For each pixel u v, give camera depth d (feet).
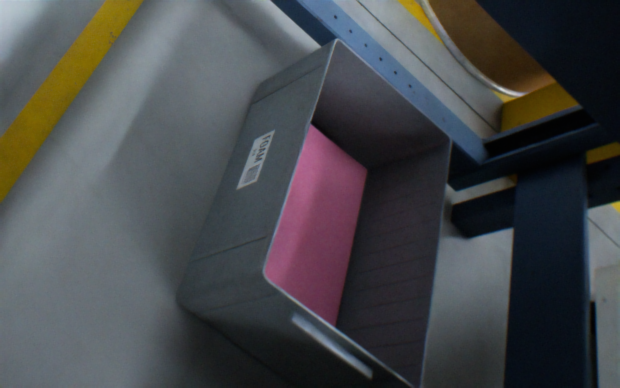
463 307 4.210
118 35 3.592
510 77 5.447
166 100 3.589
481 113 5.320
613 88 1.663
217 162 3.602
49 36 3.346
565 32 1.614
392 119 3.861
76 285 2.878
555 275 3.485
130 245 3.102
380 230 3.750
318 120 4.085
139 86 3.528
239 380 3.118
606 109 1.709
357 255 3.763
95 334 2.833
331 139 4.135
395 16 5.224
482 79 5.490
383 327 3.256
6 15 3.259
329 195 3.808
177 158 3.465
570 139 3.862
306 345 2.913
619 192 3.807
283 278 3.370
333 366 2.959
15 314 2.686
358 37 4.130
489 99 5.482
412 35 5.243
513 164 4.137
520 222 3.904
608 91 1.674
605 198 3.874
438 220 3.444
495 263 4.588
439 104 4.314
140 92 3.514
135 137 3.375
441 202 3.515
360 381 2.966
